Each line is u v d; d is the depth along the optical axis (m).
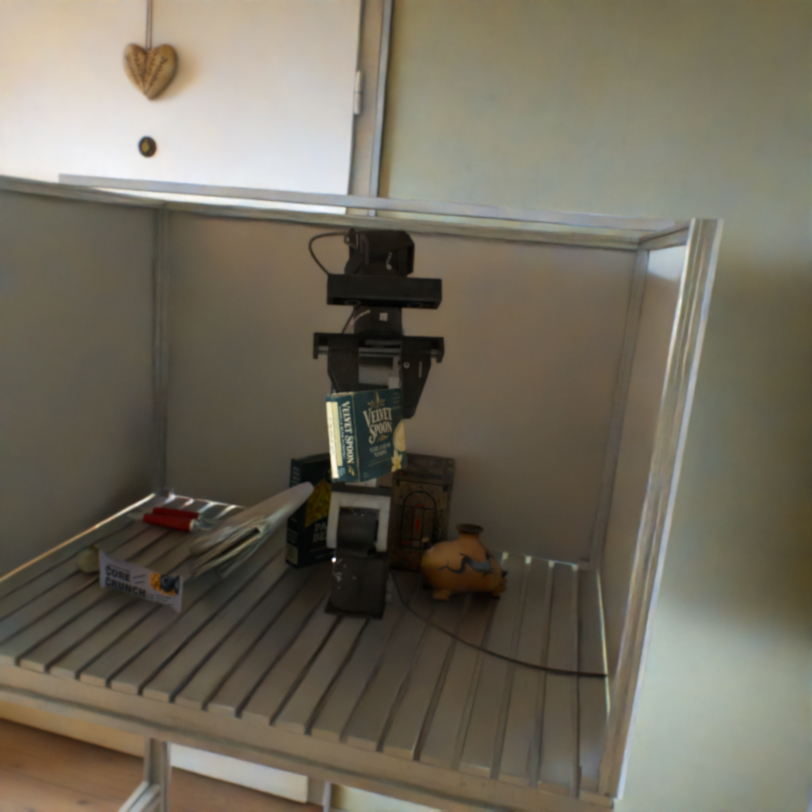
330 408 0.725
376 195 1.536
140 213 1.370
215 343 1.465
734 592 1.507
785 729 1.532
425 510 1.263
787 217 1.357
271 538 1.378
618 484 1.225
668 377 0.691
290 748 0.879
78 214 1.202
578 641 1.105
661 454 0.706
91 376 1.291
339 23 1.524
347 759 0.852
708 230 0.659
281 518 1.090
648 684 1.590
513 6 1.409
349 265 0.878
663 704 1.590
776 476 1.445
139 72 1.626
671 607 1.546
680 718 1.586
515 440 1.363
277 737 0.869
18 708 2.110
